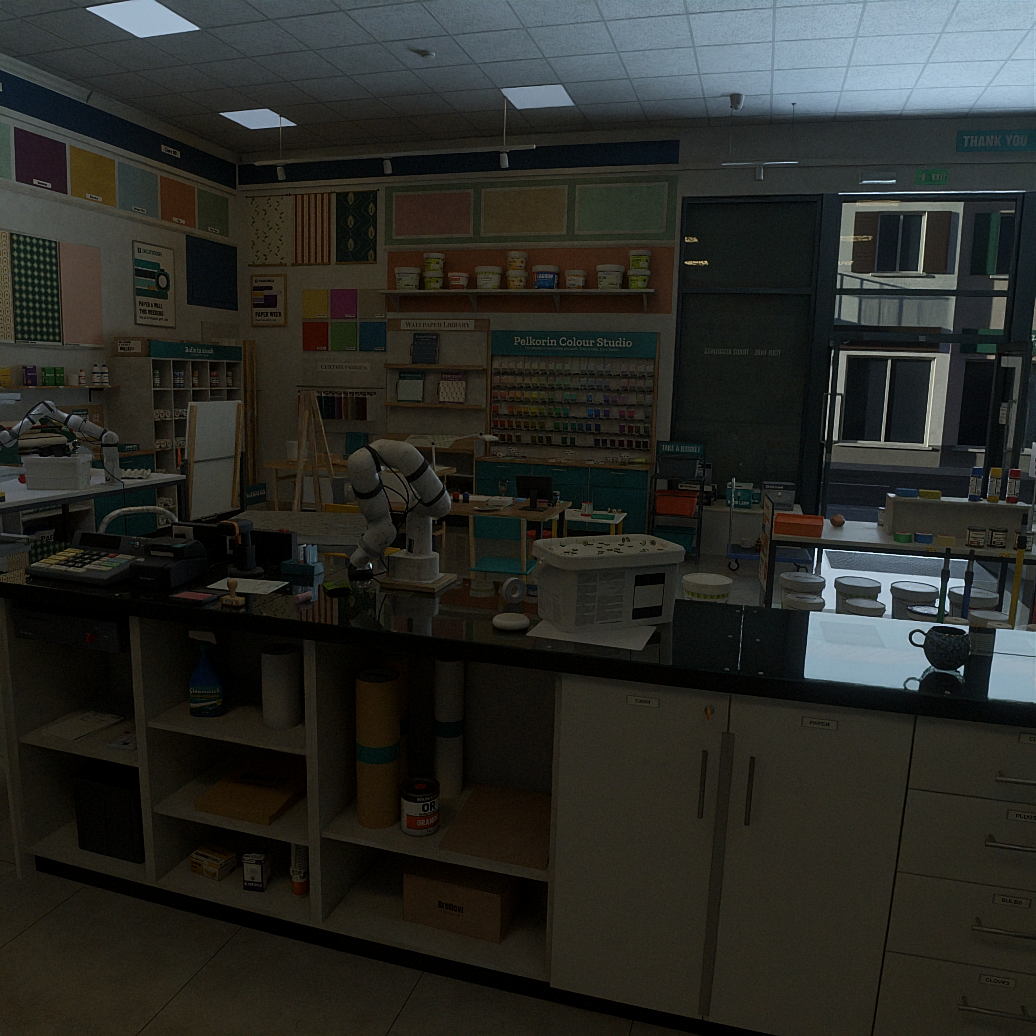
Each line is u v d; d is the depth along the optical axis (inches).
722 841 75.94
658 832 77.84
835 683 71.57
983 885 70.06
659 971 80.00
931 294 313.57
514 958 87.15
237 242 390.64
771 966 76.65
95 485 208.90
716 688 73.33
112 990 85.41
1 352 271.43
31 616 96.96
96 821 102.32
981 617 188.49
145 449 315.42
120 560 99.78
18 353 278.04
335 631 83.53
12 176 269.25
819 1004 75.86
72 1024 80.36
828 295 322.22
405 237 367.48
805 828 73.79
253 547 103.03
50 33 242.91
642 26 233.70
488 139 348.26
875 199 314.82
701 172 328.64
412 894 92.00
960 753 69.03
